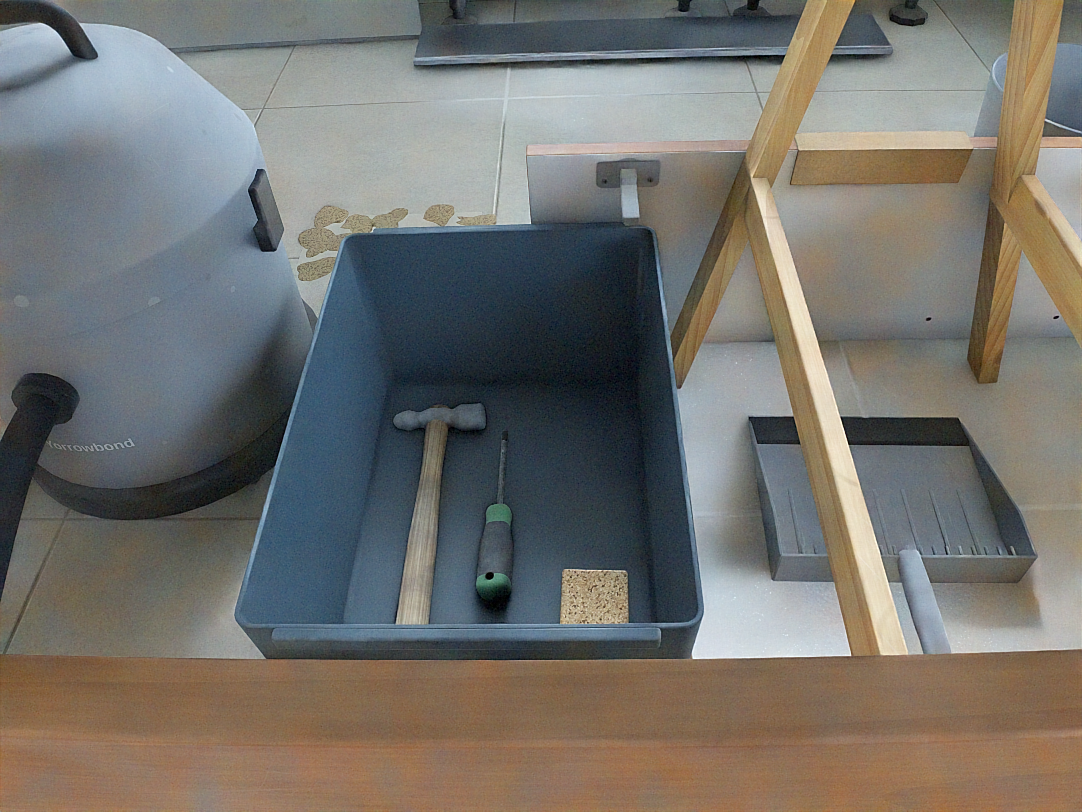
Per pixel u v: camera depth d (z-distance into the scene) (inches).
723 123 54.61
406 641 21.25
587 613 29.51
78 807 6.63
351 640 21.29
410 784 6.10
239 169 27.81
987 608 30.43
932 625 27.67
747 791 6.09
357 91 59.80
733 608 30.96
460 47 61.06
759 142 29.80
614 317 36.06
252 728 5.82
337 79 61.26
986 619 30.13
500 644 21.26
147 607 31.93
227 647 30.68
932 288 37.15
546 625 21.31
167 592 32.36
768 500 32.45
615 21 63.08
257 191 28.30
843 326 39.44
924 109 55.09
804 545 32.52
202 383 29.57
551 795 6.18
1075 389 37.58
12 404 28.35
